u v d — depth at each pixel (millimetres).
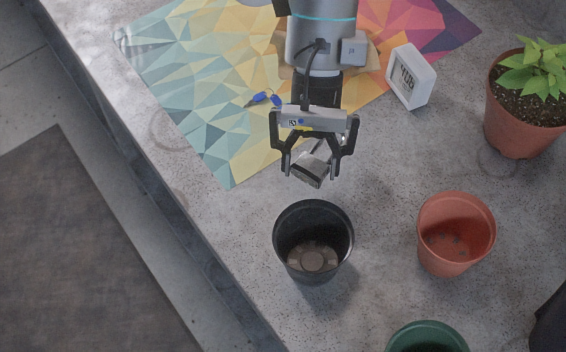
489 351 855
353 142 925
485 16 1188
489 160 1018
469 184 996
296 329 881
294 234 930
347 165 1019
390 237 951
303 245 947
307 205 891
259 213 978
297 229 925
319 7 814
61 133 2158
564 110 929
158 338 1774
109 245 1929
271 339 1557
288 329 882
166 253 1923
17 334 1781
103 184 2055
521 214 965
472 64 1125
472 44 1150
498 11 1195
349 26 839
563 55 911
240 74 1121
